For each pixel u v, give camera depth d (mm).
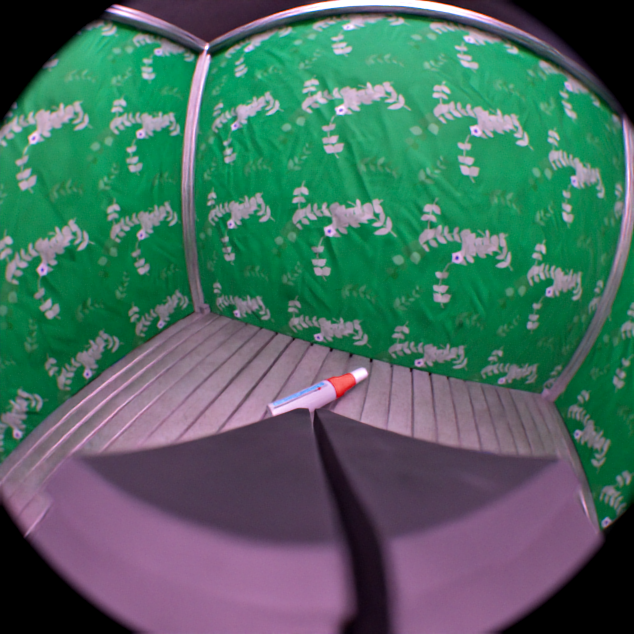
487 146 222
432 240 353
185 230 517
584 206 153
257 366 462
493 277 330
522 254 282
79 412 218
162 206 420
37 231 124
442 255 358
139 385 341
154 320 495
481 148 230
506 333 361
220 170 426
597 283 191
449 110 216
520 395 378
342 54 208
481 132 212
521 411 330
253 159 391
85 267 261
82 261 250
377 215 371
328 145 333
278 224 448
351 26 152
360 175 345
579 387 238
